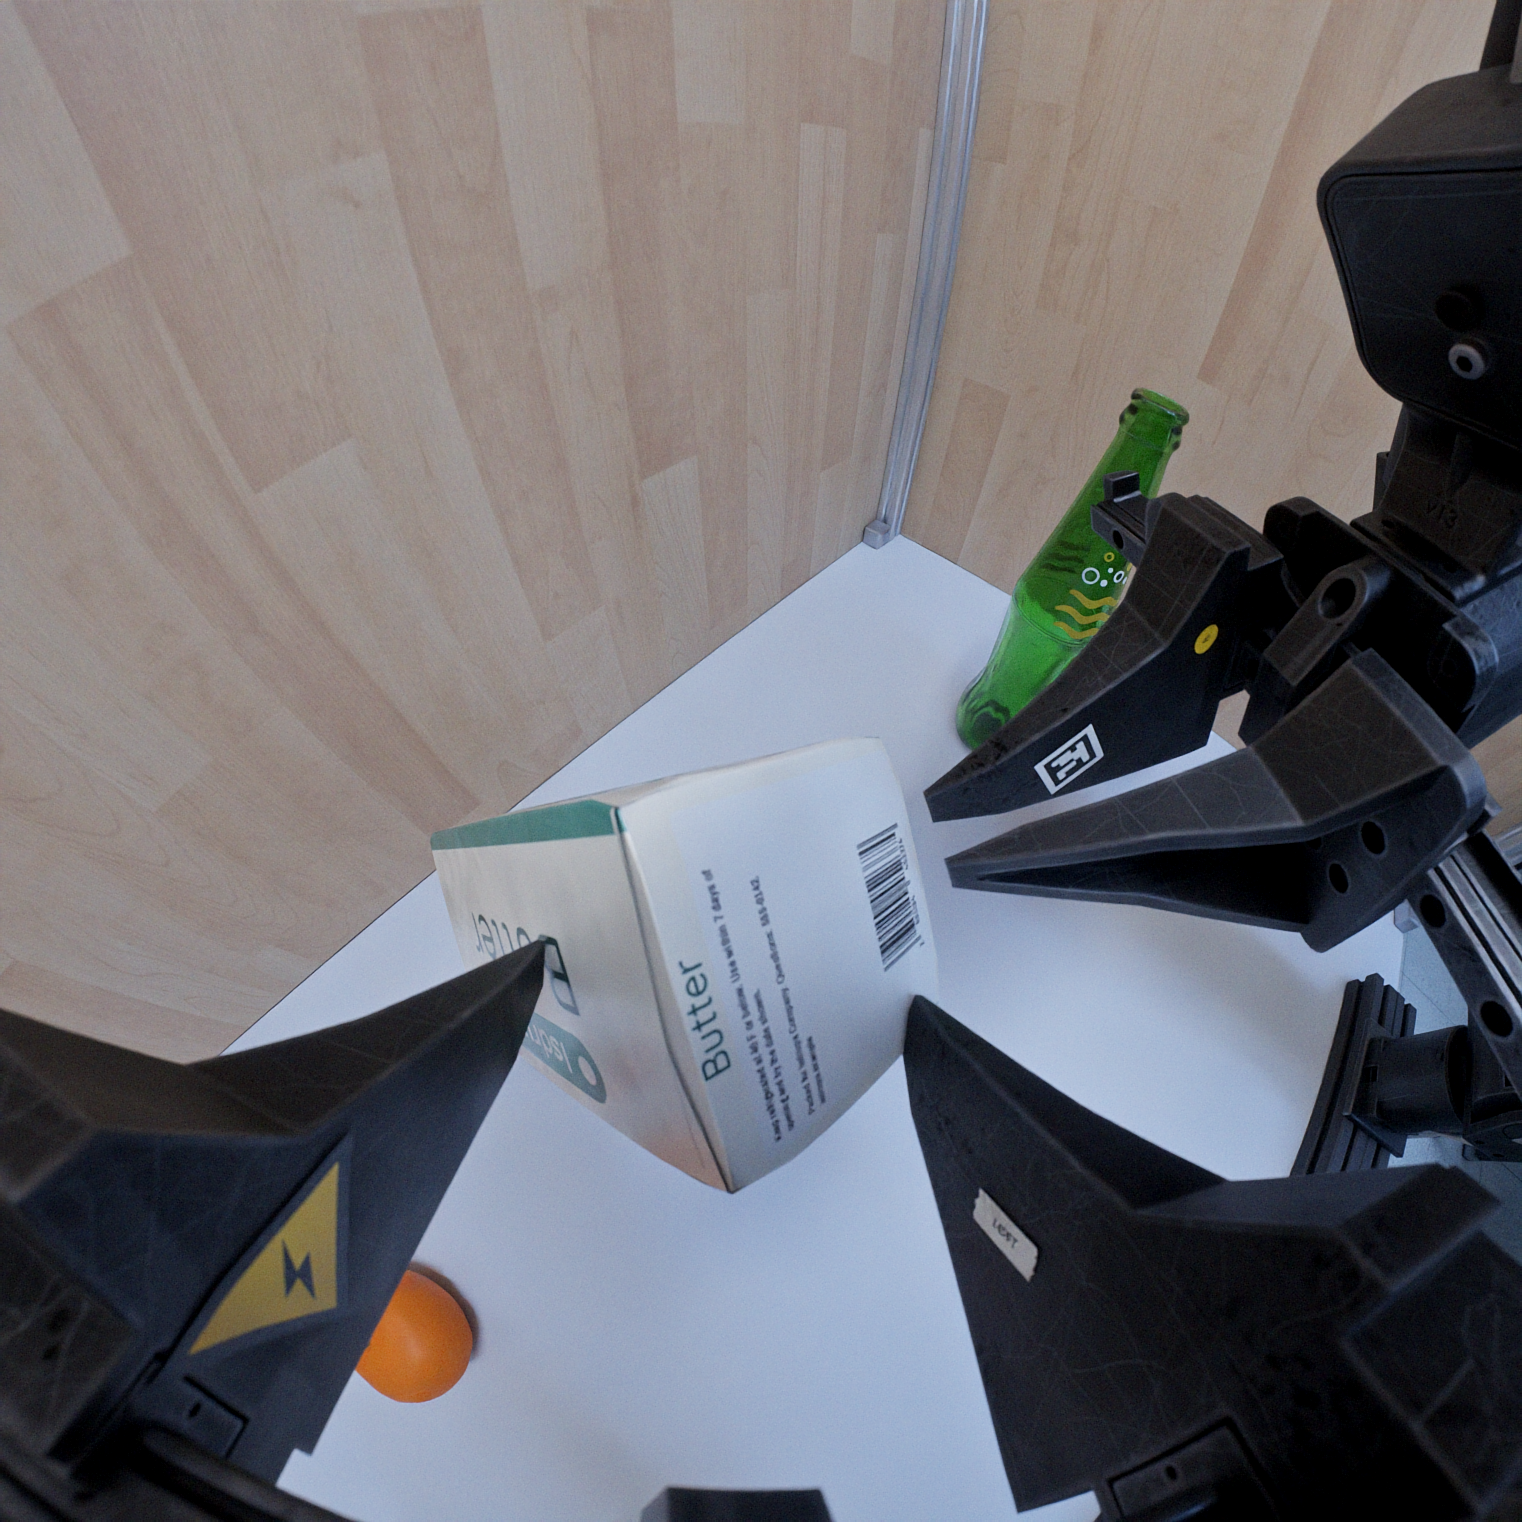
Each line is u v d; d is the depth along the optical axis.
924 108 0.195
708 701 0.374
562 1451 0.105
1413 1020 0.165
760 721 0.364
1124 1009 0.240
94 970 0.129
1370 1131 0.133
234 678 0.151
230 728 0.157
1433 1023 0.685
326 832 0.220
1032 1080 0.059
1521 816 0.142
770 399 0.282
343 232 0.098
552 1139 0.214
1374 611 0.056
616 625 0.305
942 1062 0.071
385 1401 0.106
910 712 0.366
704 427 0.261
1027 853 0.081
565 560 0.249
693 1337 0.152
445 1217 0.181
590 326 0.181
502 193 0.122
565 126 0.116
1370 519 0.059
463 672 0.240
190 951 0.175
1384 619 0.058
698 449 0.268
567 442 0.209
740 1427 0.119
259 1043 0.222
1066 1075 0.223
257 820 0.185
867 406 0.355
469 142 0.102
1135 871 0.086
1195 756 0.337
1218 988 0.237
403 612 0.197
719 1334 0.153
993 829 0.313
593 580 0.271
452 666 0.233
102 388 0.071
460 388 0.161
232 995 0.208
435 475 0.174
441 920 0.281
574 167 0.130
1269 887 0.076
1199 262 0.179
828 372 0.302
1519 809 0.143
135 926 0.145
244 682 0.155
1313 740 0.054
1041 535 0.381
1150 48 0.109
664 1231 0.188
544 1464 0.098
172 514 0.107
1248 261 0.158
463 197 0.115
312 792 0.203
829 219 0.219
